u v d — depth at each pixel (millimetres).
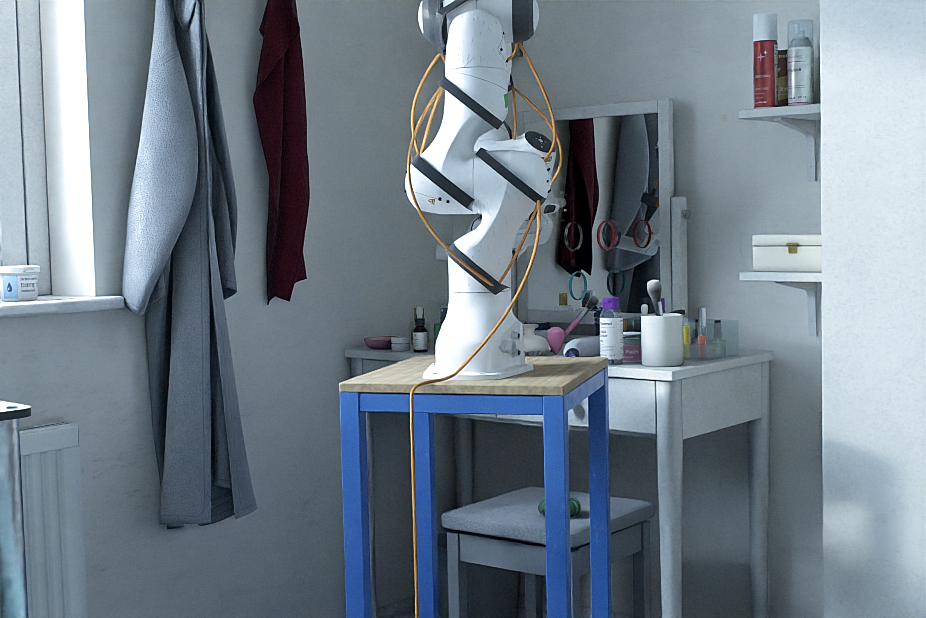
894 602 2092
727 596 2954
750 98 2833
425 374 2206
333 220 3088
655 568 3077
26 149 2641
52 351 2524
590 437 2452
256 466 2926
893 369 2068
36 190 2661
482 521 2681
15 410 1362
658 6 2968
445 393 2126
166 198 2567
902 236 2044
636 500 2835
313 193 3037
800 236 2581
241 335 2883
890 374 2072
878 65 2050
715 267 2918
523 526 2620
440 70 3364
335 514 3118
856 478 2121
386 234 3227
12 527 1372
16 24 2626
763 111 2598
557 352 2843
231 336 2862
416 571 2123
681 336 2580
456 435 3379
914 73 2014
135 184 2591
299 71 2864
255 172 2901
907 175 2032
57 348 2532
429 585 2566
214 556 2841
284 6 2845
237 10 2850
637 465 3090
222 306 2648
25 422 2483
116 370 2637
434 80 3347
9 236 2619
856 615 2137
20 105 2636
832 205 2117
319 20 3036
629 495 3111
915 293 2036
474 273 2245
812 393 2785
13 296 2486
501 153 2262
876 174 2065
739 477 2914
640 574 2801
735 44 2848
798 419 2810
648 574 2809
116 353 2636
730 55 2858
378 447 3225
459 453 3377
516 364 2288
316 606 3079
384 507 3247
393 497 3271
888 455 2083
